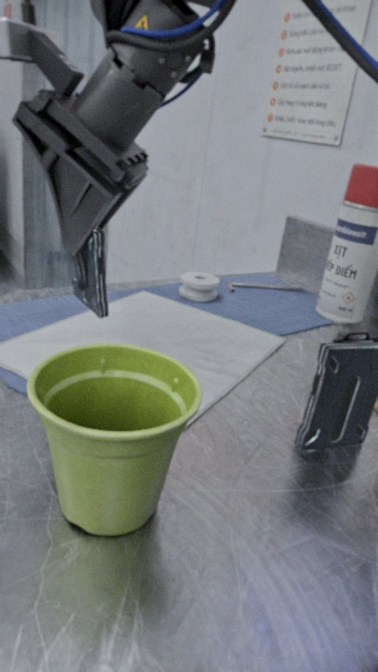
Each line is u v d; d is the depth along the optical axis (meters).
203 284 0.608
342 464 0.342
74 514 0.253
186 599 0.228
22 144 2.492
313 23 0.772
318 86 0.783
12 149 2.718
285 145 0.874
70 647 0.199
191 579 0.239
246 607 0.228
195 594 0.231
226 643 0.209
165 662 0.198
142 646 0.204
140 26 0.319
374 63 0.264
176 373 0.276
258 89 0.913
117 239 1.589
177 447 0.337
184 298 0.624
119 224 1.559
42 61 0.353
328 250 0.710
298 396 0.426
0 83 2.788
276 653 0.208
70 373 0.276
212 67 0.348
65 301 0.563
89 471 0.228
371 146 0.719
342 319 0.604
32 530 0.254
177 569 0.243
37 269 2.813
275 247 0.936
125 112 0.350
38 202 2.647
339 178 0.779
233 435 0.359
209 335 0.519
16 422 0.340
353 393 0.340
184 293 0.621
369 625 0.225
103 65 0.341
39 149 0.361
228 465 0.326
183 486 0.301
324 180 0.807
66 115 0.347
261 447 0.349
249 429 0.369
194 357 0.466
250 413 0.390
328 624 0.224
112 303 0.572
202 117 1.084
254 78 0.918
